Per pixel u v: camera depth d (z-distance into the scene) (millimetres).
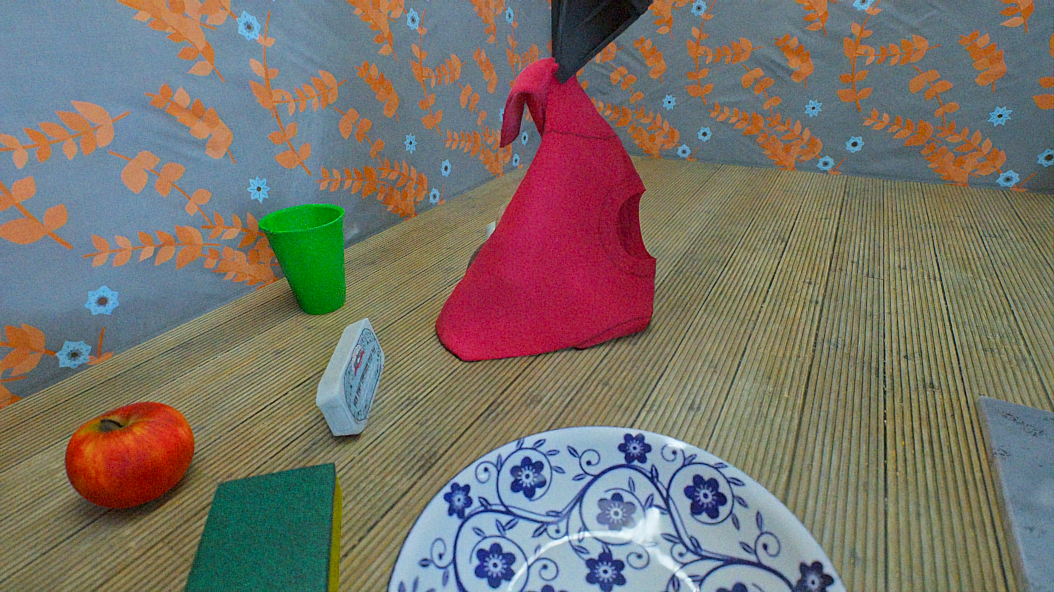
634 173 482
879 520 323
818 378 447
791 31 915
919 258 646
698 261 662
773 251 680
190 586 266
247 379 476
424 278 647
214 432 415
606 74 1109
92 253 484
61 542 330
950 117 856
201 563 277
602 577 286
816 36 900
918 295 566
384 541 322
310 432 411
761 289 591
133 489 334
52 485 372
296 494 316
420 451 389
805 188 907
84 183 468
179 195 538
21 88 420
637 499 321
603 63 1103
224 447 400
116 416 350
